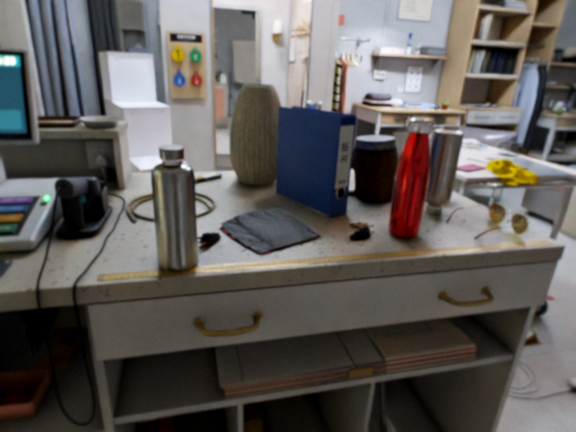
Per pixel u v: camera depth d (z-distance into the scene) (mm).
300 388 874
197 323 711
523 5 4528
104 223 869
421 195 828
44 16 2775
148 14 4002
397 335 1004
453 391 1258
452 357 967
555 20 4687
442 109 4519
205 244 790
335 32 3196
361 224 920
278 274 721
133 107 2441
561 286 2496
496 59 4726
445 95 4928
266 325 760
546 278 901
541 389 1665
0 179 900
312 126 960
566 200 1976
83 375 916
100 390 746
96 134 1044
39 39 2820
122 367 903
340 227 920
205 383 876
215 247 793
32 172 1163
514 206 3990
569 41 5267
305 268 731
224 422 1323
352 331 1012
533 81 4806
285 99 4643
